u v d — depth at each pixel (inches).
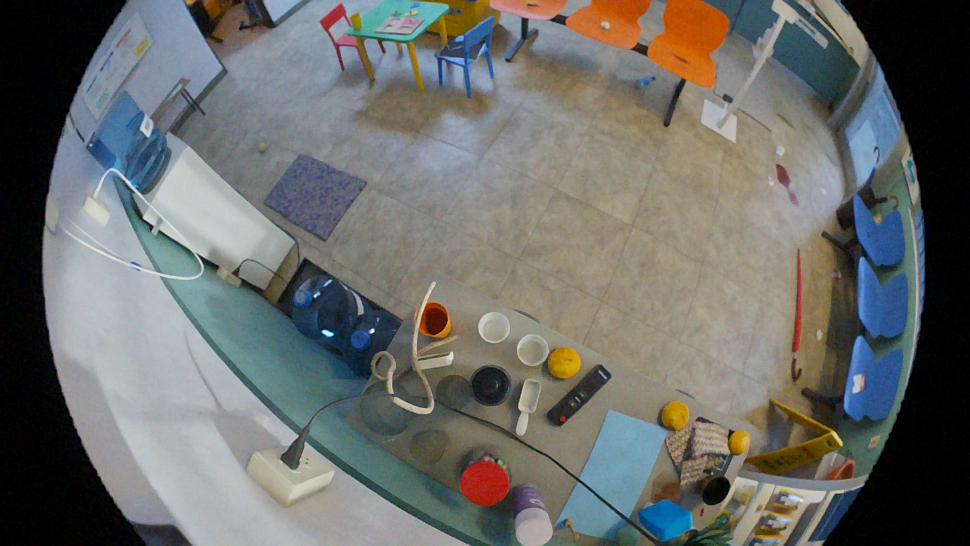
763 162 74.84
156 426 9.08
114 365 9.08
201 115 94.30
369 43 96.77
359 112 84.65
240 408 17.99
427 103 84.01
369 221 72.62
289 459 13.42
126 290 16.38
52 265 5.41
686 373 58.28
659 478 26.13
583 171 74.57
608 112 80.77
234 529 7.58
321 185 76.60
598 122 79.58
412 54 73.30
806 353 56.10
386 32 68.89
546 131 78.92
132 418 7.71
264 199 76.82
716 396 55.96
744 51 94.92
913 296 22.72
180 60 76.40
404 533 15.67
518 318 32.54
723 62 90.16
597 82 84.93
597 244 68.41
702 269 65.35
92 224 16.17
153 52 60.74
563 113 80.88
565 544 23.48
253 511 9.66
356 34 70.43
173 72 76.43
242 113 90.49
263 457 12.58
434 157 77.56
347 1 111.98
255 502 10.39
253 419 18.00
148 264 25.20
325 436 23.58
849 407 34.14
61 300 5.88
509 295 65.68
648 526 21.34
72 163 14.51
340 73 91.87
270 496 11.69
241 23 118.72
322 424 25.57
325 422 26.45
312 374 38.27
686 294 63.75
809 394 50.82
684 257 66.50
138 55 53.49
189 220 42.10
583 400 28.93
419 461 28.20
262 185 78.48
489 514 24.92
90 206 16.27
